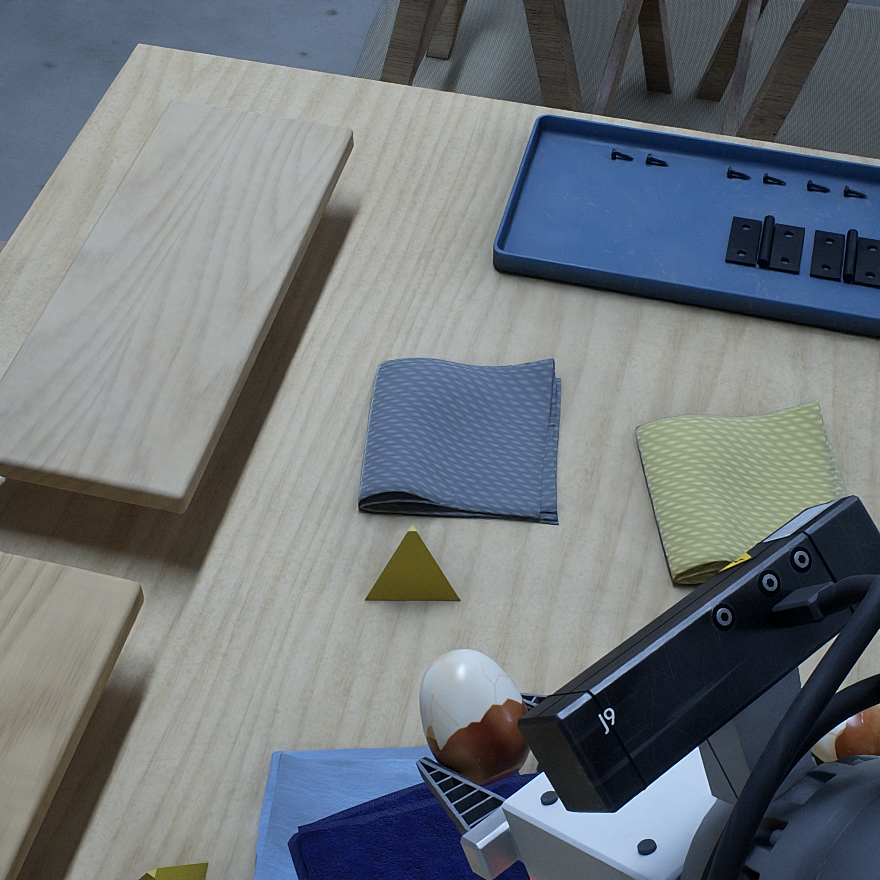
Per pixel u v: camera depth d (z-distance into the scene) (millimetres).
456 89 2444
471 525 937
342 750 832
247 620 890
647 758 392
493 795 546
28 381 924
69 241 1110
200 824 805
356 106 1218
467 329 1051
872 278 1076
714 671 406
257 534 932
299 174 1055
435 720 577
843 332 1049
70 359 937
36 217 1128
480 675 578
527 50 2515
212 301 971
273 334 1047
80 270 990
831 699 400
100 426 900
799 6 2600
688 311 1062
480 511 938
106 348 943
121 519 940
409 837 779
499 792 797
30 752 756
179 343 946
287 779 810
